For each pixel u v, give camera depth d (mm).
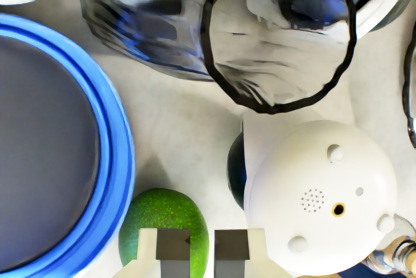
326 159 453
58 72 512
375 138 602
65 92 516
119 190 524
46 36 491
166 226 501
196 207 520
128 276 227
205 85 549
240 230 247
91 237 529
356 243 469
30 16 501
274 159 456
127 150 517
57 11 506
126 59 527
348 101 588
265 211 455
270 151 462
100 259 552
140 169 547
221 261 235
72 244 530
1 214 518
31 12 500
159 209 505
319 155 452
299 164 451
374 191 465
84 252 526
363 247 473
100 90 510
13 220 522
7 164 511
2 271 528
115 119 515
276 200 452
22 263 532
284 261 467
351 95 587
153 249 238
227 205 574
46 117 514
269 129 492
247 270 235
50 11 504
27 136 512
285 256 463
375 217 469
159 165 551
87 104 523
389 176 471
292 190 451
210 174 565
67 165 526
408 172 619
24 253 531
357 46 580
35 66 506
